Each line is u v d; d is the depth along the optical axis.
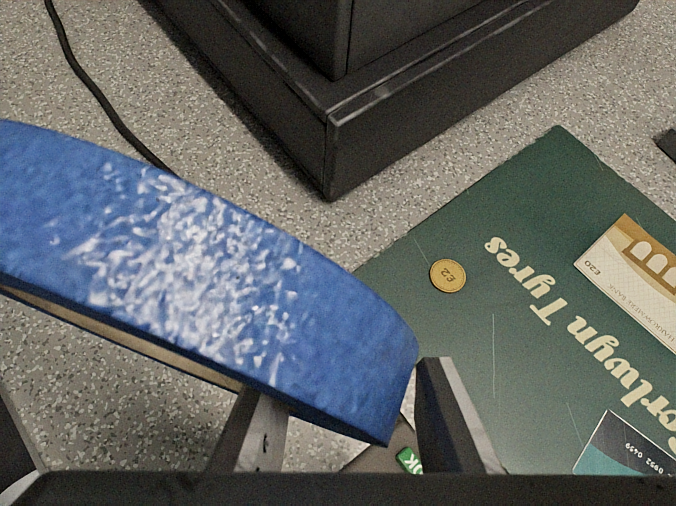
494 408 0.358
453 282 0.396
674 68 0.520
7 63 0.480
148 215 0.080
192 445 0.342
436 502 0.066
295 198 0.430
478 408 0.358
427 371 0.125
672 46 0.534
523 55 0.444
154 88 0.475
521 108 0.486
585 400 0.364
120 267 0.077
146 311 0.076
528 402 0.361
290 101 0.373
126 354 0.366
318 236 0.416
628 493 0.067
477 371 0.369
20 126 0.086
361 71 0.356
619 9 0.512
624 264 0.413
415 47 0.368
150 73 0.483
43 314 0.376
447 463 0.092
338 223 0.422
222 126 0.460
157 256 0.078
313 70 0.354
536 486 0.068
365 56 0.349
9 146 0.084
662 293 0.403
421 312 0.387
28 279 0.074
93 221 0.078
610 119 0.486
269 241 0.085
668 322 0.393
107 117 0.458
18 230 0.077
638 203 0.440
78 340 0.369
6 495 0.990
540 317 0.390
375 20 0.326
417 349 0.122
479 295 0.395
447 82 0.389
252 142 0.454
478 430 0.099
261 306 0.083
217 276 0.080
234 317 0.080
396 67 0.359
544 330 0.385
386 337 0.102
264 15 0.375
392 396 0.109
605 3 0.475
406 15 0.343
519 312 0.391
